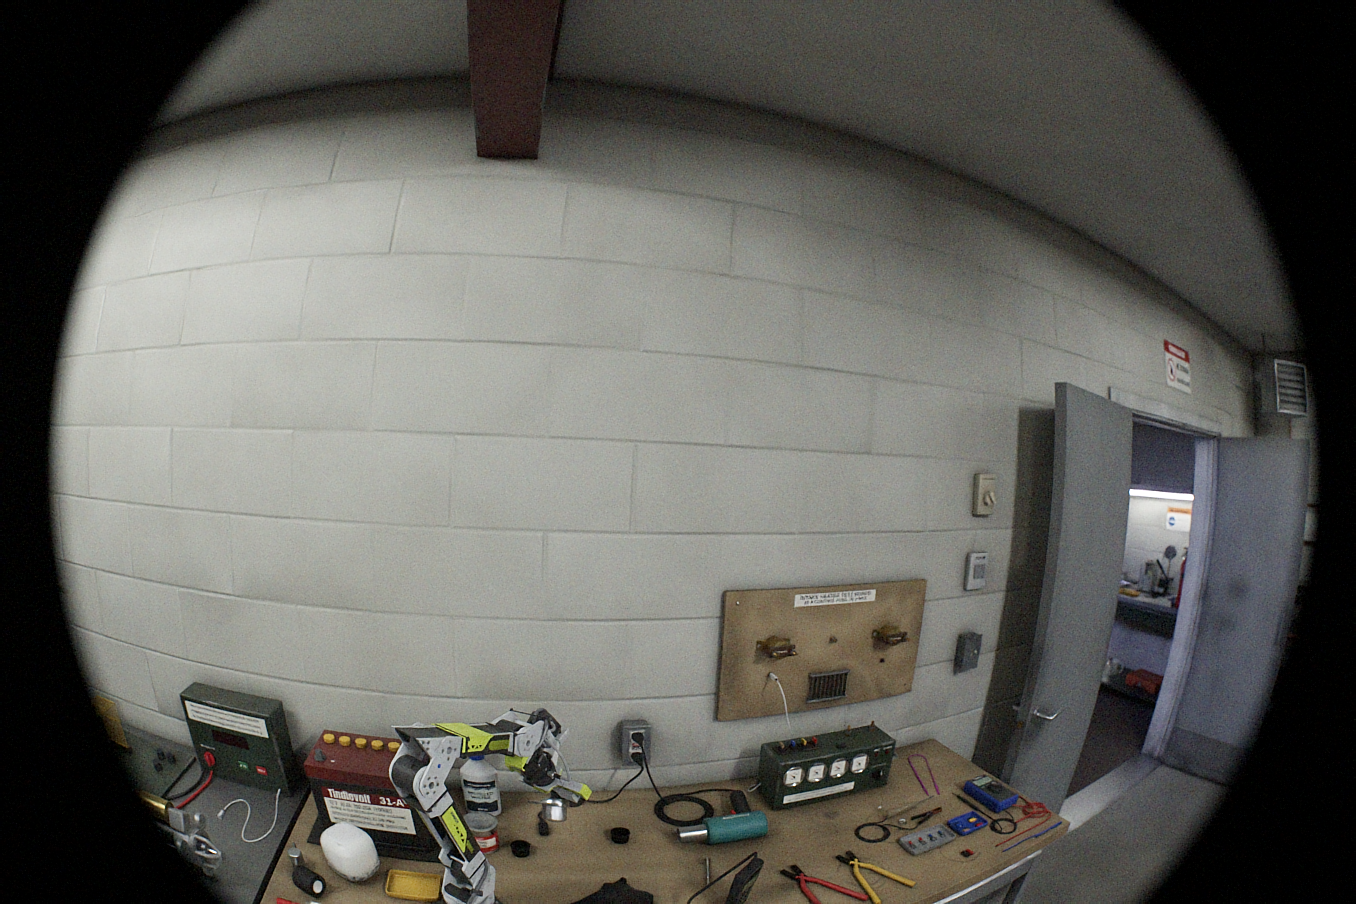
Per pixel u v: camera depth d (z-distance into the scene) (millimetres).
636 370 1321
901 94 1189
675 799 1303
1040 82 950
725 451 1381
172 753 883
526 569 1271
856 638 1474
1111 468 1618
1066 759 1689
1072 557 1475
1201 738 1964
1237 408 2314
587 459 1299
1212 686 1998
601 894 896
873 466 1490
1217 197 1049
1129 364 1842
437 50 1026
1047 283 1680
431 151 1163
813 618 1436
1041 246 1674
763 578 1419
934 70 1046
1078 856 1694
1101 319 1779
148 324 959
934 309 1535
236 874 631
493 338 1233
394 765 675
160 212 934
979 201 1587
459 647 1234
